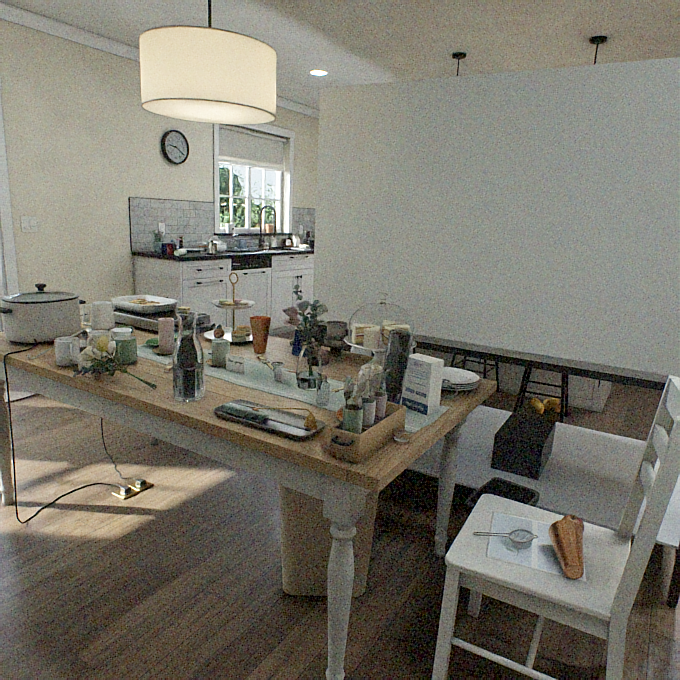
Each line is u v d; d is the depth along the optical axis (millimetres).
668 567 2164
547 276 1933
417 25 3594
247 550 2138
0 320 3987
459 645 1455
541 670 1633
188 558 2072
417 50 4127
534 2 3128
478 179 1996
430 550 2197
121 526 2256
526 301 1986
